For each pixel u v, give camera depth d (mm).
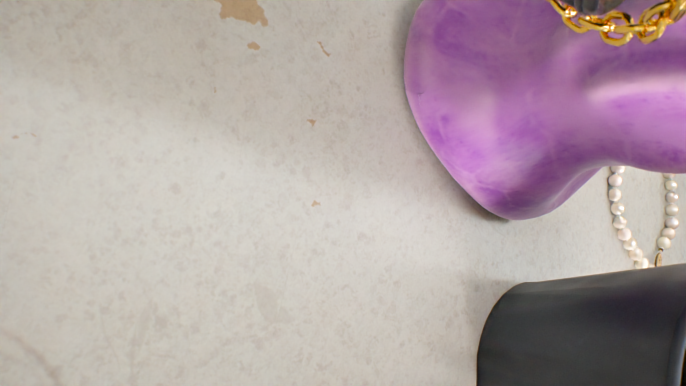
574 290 202
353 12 195
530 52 180
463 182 207
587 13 108
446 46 192
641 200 296
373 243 194
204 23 163
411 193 205
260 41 173
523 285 230
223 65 166
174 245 155
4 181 133
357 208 191
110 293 145
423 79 194
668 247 300
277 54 176
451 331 212
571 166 191
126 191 148
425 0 199
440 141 200
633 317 173
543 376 190
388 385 194
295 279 176
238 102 168
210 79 163
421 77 194
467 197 222
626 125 165
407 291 201
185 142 158
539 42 177
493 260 228
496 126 187
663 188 310
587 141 178
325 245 183
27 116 136
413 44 196
